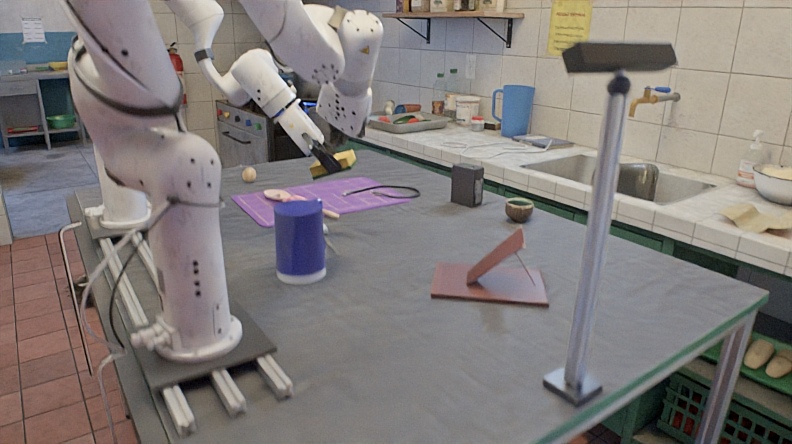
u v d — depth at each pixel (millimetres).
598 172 628
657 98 1738
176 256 700
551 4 2176
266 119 3128
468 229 1324
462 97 2555
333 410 691
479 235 1287
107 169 728
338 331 872
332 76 847
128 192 1220
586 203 1575
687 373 1442
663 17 1817
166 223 682
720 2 1657
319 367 779
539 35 2257
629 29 1927
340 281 1044
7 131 5715
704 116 1772
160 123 640
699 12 1716
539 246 1226
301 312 929
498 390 734
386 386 739
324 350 820
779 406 1281
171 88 633
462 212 1446
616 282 1054
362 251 1186
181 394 683
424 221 1374
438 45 2784
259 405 697
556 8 2159
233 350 769
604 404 725
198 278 720
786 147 1588
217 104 3796
